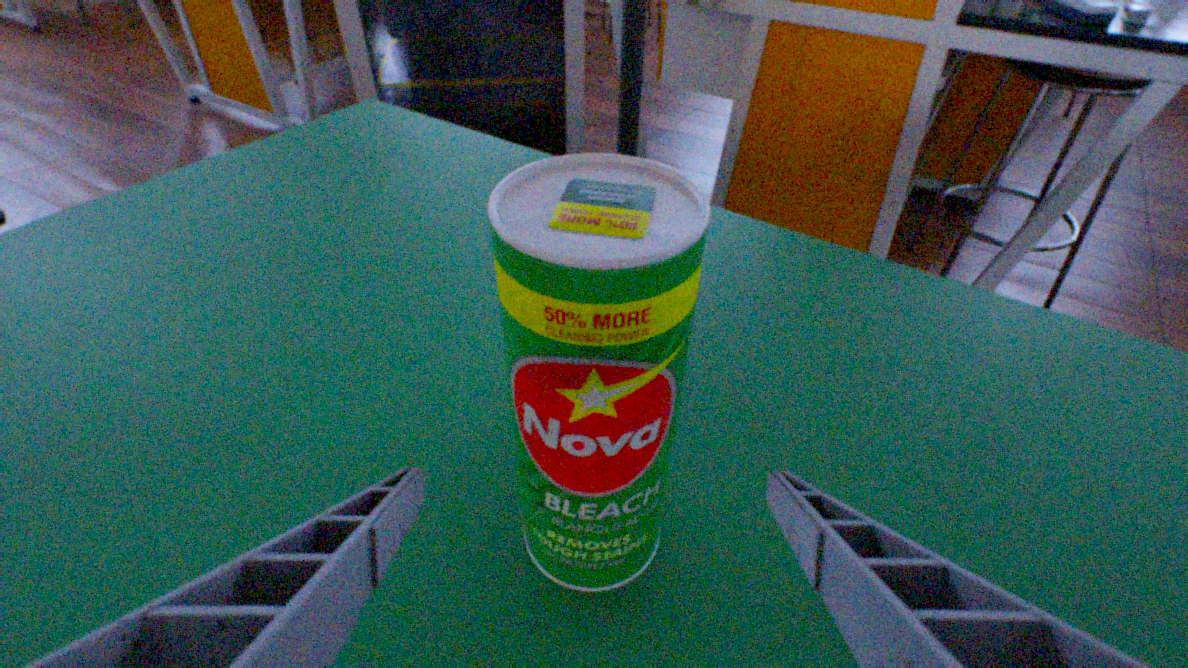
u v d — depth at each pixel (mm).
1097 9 1075
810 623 267
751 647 258
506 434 342
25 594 269
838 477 325
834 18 1260
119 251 468
